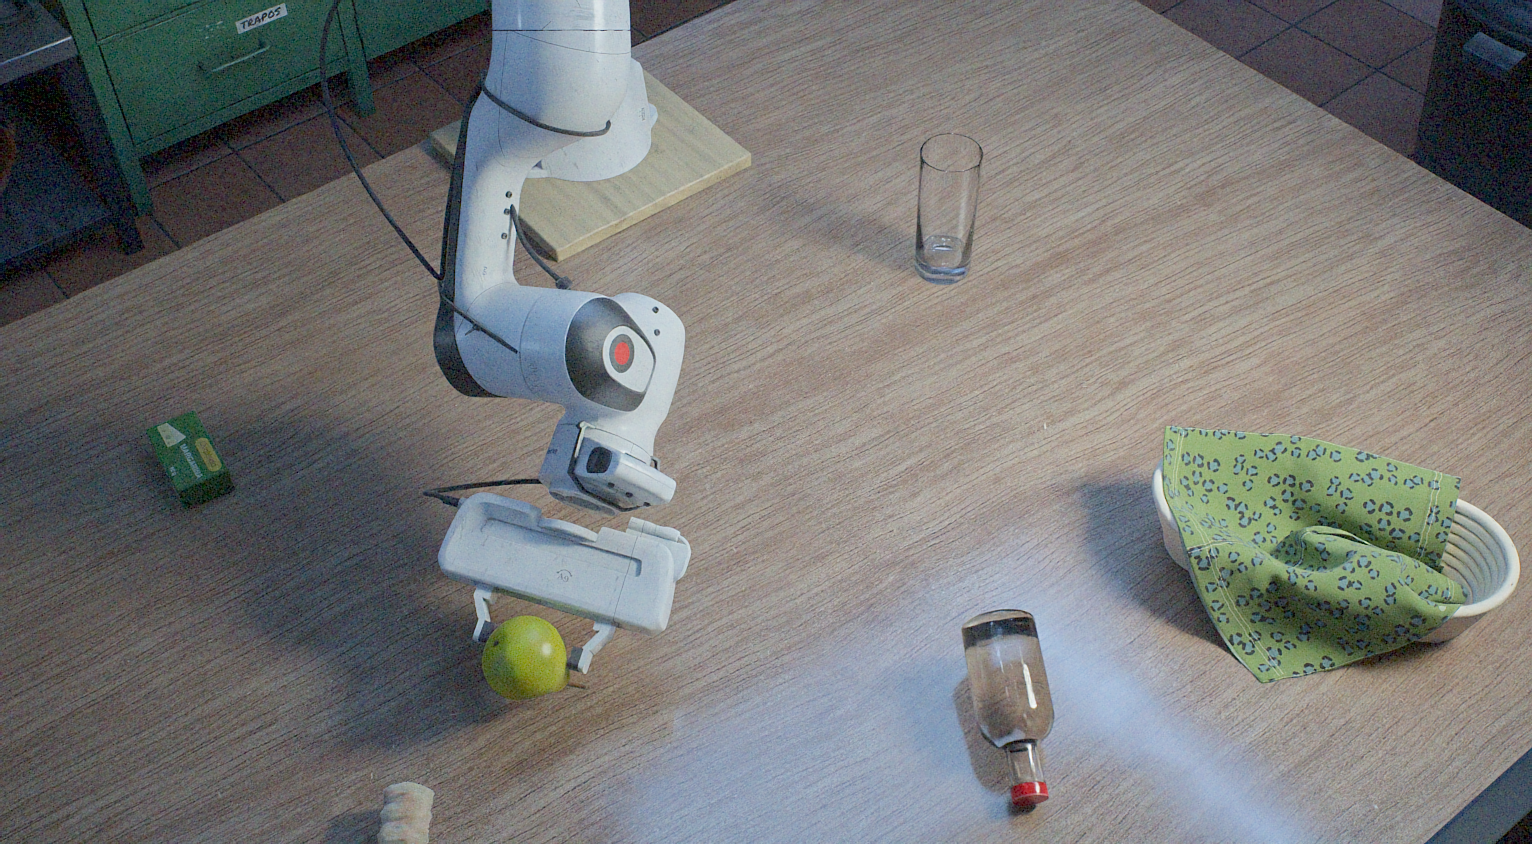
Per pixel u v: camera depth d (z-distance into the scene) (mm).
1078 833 1386
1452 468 1654
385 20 3233
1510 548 1488
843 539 1599
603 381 1398
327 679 1496
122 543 1604
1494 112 2909
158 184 3199
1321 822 1392
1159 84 2086
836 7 2208
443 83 3409
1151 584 1560
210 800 1415
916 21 2184
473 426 1703
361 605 1551
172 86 3018
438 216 1927
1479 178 3015
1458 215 1912
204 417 1715
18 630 1536
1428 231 1893
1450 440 1679
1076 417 1704
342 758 1441
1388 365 1751
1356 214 1915
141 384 1747
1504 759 1432
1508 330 1784
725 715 1466
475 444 1686
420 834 1361
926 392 1730
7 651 1520
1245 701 1472
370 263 1873
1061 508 1623
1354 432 1687
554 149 1415
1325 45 3472
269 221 1923
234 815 1405
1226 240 1887
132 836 1393
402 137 3290
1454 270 1849
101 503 1638
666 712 1469
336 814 1404
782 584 1563
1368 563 1463
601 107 1366
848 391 1732
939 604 1546
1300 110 2047
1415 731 1451
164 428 1663
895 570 1573
